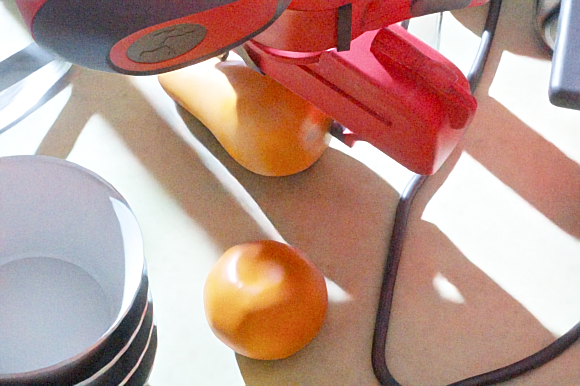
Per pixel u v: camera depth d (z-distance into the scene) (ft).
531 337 2.666
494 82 2.997
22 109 2.965
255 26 2.027
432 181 2.862
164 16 1.884
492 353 2.649
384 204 2.833
